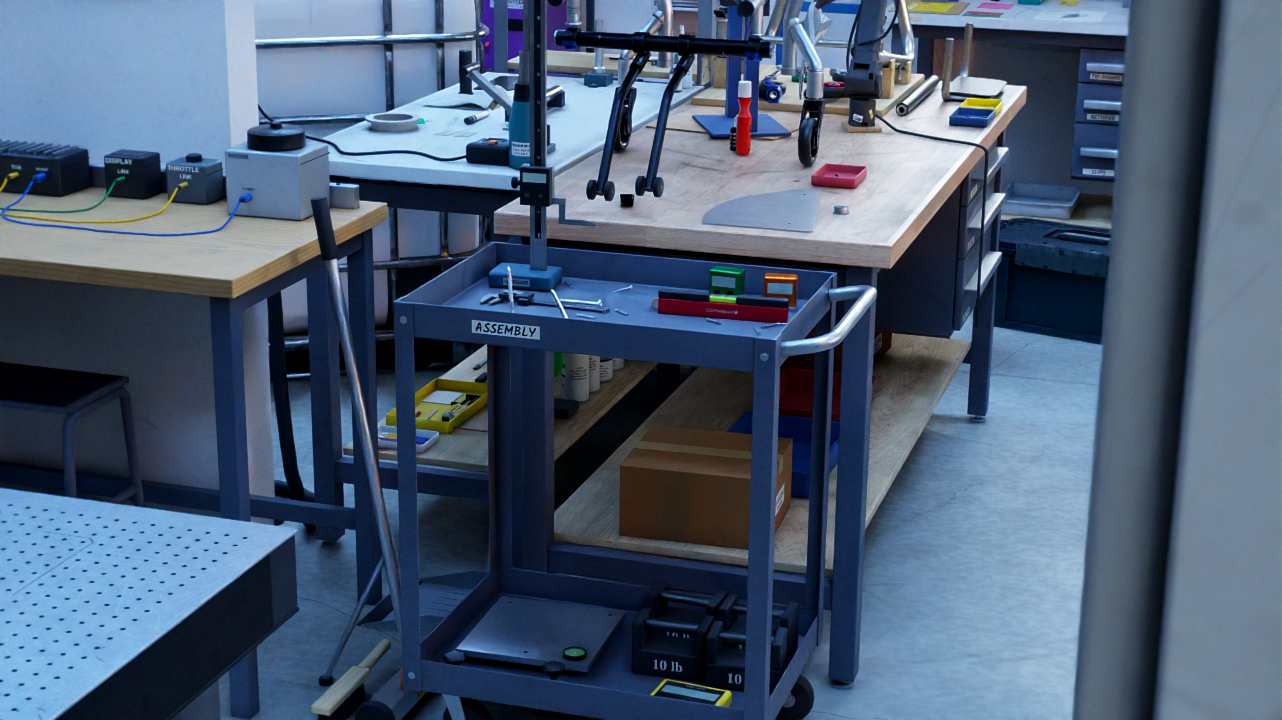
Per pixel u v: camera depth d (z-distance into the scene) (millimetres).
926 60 7223
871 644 4163
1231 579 272
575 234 3820
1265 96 253
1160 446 282
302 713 3839
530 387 3981
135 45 4182
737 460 4092
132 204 4052
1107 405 283
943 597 4394
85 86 4244
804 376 4981
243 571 2358
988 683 3999
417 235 5788
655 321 3539
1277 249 258
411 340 3441
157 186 4131
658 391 5429
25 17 4242
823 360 3706
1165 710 279
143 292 4341
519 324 3376
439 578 4410
